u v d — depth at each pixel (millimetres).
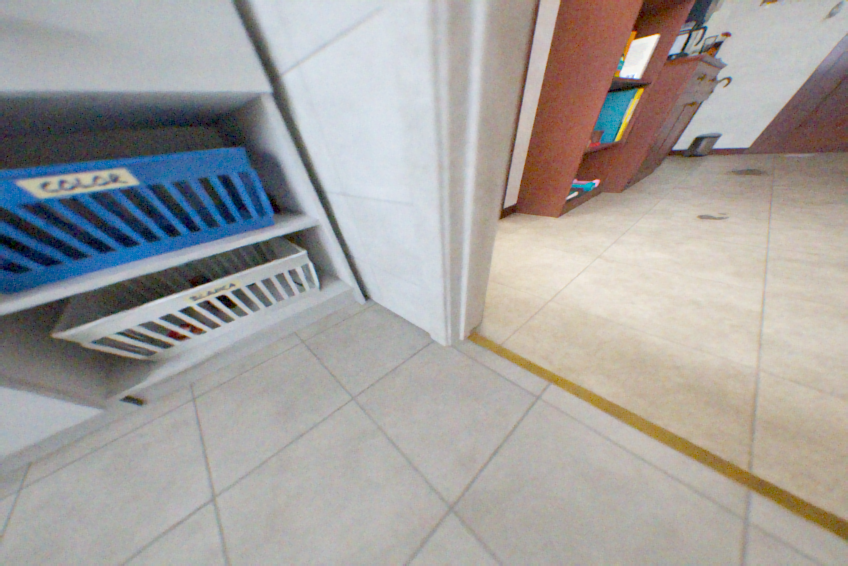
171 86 340
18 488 470
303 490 423
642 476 394
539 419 485
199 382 650
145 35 306
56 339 526
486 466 427
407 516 381
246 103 472
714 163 2296
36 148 568
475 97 265
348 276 768
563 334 669
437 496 398
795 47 2023
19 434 434
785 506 349
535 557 332
